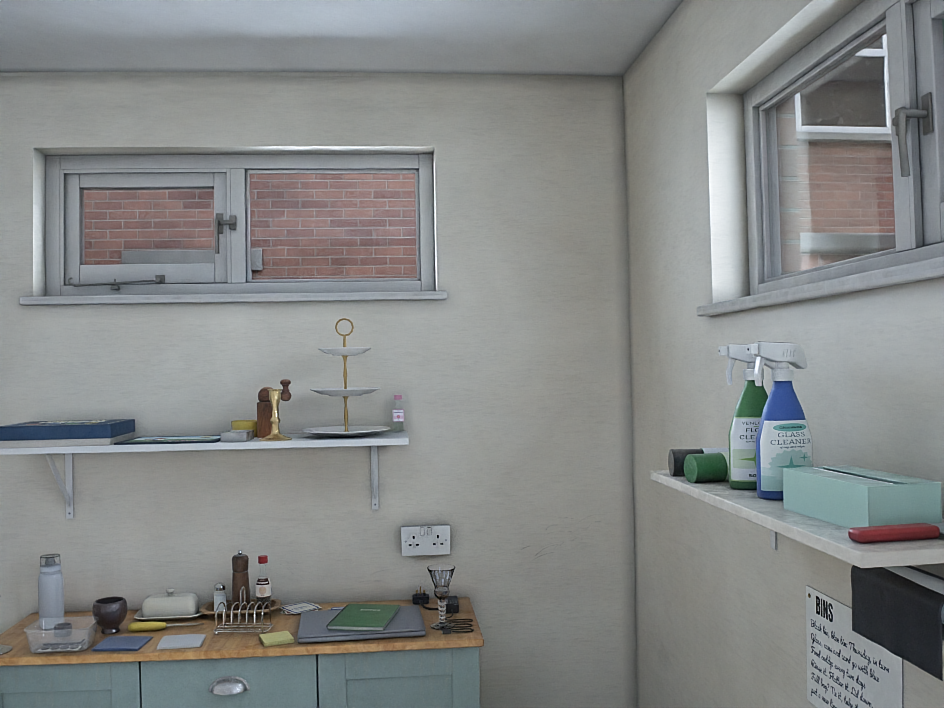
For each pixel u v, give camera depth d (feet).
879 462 4.279
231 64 8.249
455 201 8.640
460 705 7.229
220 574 8.335
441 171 8.633
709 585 6.653
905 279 3.877
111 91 8.333
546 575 8.647
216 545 8.338
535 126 8.736
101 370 8.267
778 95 6.073
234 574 8.008
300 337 8.461
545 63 8.426
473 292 8.637
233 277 8.699
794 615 5.223
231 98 8.445
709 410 6.607
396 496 8.518
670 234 7.449
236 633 7.446
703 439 6.745
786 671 5.334
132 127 8.345
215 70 8.401
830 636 4.769
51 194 8.540
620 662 8.701
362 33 7.568
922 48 4.393
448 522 8.563
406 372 8.555
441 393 8.584
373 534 8.488
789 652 5.292
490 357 8.640
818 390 4.896
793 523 3.756
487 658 8.570
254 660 7.071
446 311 8.607
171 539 8.297
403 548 8.422
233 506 8.362
